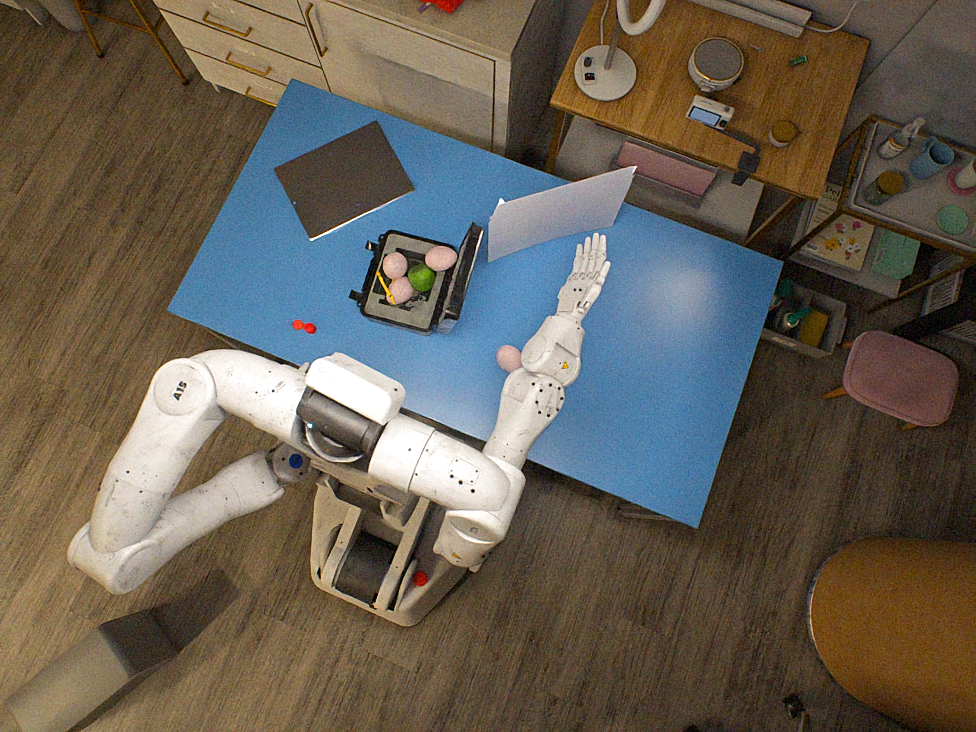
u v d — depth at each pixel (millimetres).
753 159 1723
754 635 2189
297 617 2194
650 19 1442
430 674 2157
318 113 1762
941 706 1587
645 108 1786
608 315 1640
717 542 2256
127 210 2518
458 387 1598
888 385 2170
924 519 2276
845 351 2409
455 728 2122
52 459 2306
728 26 1845
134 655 1943
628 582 2225
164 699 2136
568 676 2158
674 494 1543
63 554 2235
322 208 1691
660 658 2172
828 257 2263
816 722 2131
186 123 2602
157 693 2140
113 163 2562
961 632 1524
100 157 2567
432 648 2175
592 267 1278
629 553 2246
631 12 1853
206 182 2546
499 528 940
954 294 2260
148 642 2050
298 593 2211
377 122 1747
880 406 2176
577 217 1573
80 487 2285
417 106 2103
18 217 2509
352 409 898
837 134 1771
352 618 2195
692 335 1630
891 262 2215
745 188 2271
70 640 2175
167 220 2510
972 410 2363
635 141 2083
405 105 2126
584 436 1573
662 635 2188
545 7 1865
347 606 2203
